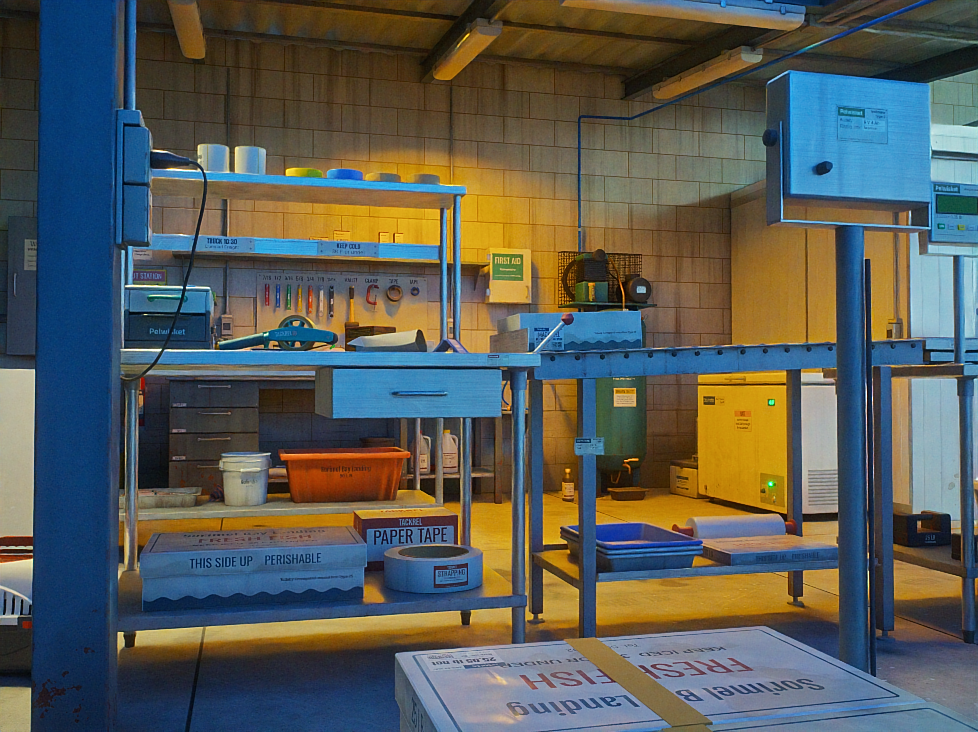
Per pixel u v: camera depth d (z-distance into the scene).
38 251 1.832
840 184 1.399
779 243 6.925
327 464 4.546
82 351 1.847
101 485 1.850
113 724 1.919
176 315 2.035
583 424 2.698
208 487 5.918
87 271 1.854
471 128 7.103
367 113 6.901
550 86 7.275
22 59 6.307
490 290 6.957
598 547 2.832
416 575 2.555
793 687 1.132
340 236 6.681
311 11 5.941
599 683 1.147
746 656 1.262
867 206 1.446
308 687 2.485
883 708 1.056
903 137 1.430
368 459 4.594
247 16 6.122
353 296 6.775
